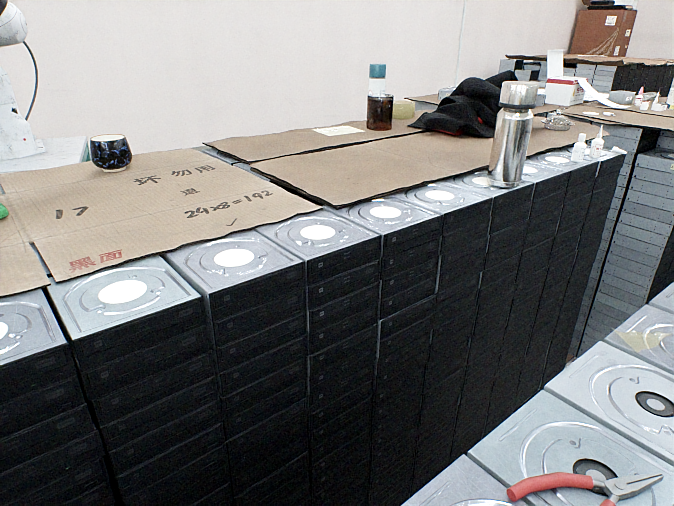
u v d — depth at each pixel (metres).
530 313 1.240
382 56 4.064
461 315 1.001
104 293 0.576
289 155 1.154
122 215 0.793
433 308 0.916
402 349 0.901
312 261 0.667
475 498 0.426
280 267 0.644
